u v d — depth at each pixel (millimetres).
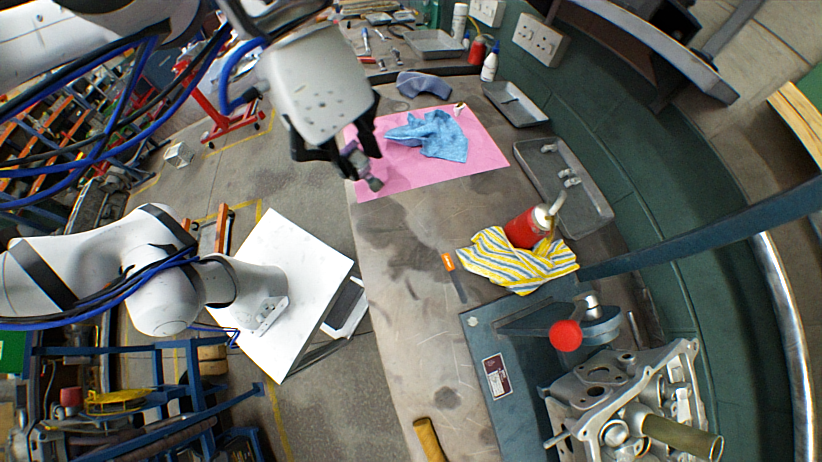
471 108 598
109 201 518
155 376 628
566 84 457
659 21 153
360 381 1011
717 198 179
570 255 381
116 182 505
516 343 325
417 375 318
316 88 153
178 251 218
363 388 995
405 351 335
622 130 351
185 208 1489
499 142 536
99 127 972
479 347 326
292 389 968
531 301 355
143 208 205
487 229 423
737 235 88
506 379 299
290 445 812
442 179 481
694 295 234
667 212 290
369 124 231
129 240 166
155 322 153
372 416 926
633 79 275
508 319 337
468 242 418
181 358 960
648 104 267
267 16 90
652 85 242
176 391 581
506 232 410
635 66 258
